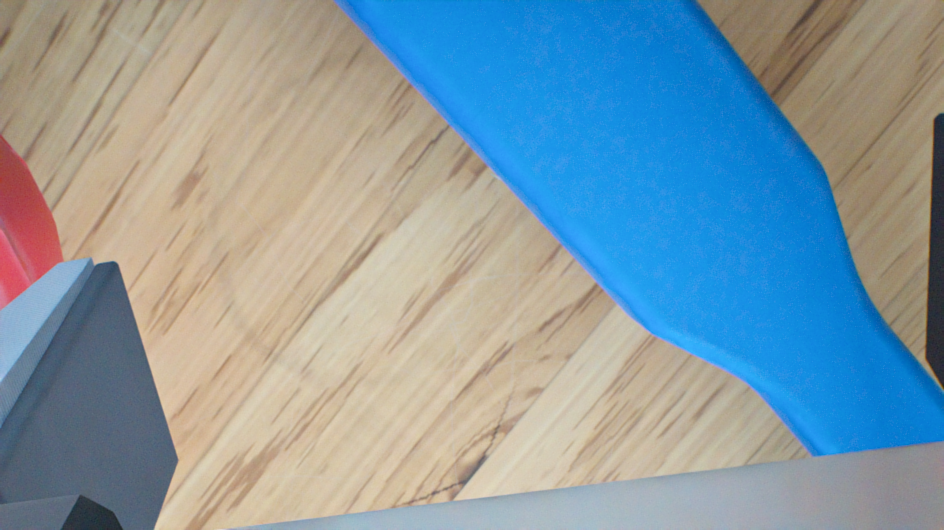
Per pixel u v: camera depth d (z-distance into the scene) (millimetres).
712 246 174
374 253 206
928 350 96
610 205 169
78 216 194
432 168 201
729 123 166
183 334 206
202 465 218
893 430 194
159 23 184
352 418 219
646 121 164
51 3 180
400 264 207
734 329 181
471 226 206
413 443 223
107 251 198
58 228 195
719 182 170
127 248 198
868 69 206
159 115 190
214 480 219
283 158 196
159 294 202
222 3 184
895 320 229
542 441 227
